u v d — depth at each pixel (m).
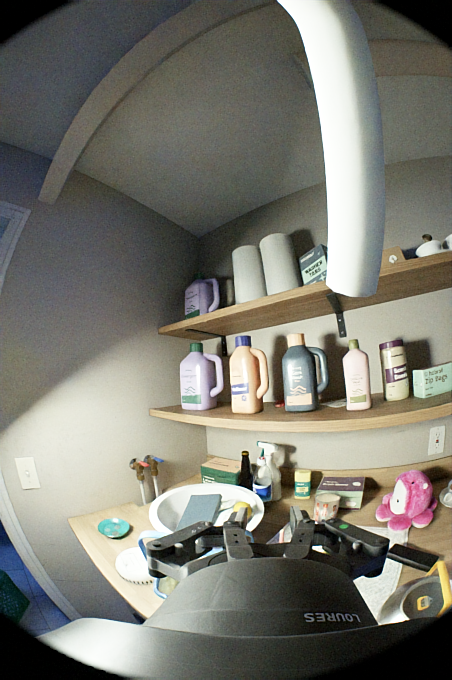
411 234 0.572
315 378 0.577
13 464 0.316
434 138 0.324
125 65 0.164
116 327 0.763
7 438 0.333
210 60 0.272
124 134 0.530
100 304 0.718
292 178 0.841
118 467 0.619
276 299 0.604
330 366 0.743
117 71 0.174
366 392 0.438
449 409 0.239
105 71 0.226
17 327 0.443
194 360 0.804
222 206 1.051
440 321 0.489
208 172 0.809
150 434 0.780
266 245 0.750
